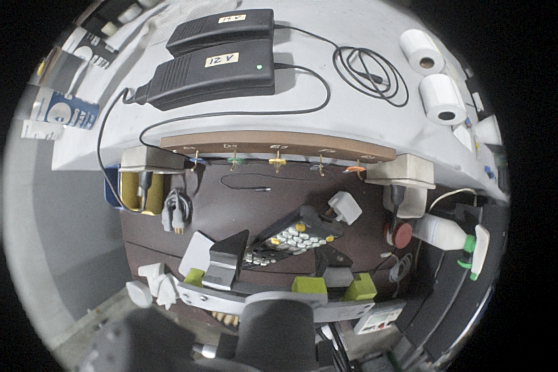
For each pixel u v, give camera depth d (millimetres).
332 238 125
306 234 126
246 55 96
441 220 166
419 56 57
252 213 333
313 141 145
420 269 255
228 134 155
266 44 92
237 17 89
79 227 408
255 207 331
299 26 110
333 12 94
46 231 212
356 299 89
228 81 103
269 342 60
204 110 139
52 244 236
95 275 459
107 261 564
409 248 284
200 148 185
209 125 141
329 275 108
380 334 1122
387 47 92
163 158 233
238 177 329
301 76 122
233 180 331
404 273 290
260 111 132
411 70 90
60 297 195
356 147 138
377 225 296
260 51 94
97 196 526
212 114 135
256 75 98
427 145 105
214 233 349
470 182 108
